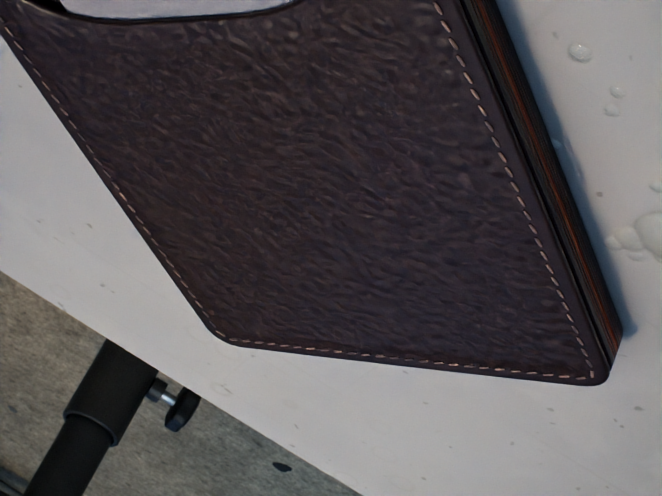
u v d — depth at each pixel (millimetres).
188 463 2399
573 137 208
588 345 231
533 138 204
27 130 271
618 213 217
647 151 203
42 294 328
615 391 259
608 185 213
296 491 2300
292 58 203
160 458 2436
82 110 237
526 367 244
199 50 211
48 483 1200
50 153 275
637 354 246
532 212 209
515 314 232
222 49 208
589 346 231
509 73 196
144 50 217
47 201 291
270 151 224
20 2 220
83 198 284
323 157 220
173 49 213
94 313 324
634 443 271
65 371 2303
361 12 189
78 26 219
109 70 225
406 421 302
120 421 1249
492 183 207
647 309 234
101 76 227
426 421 299
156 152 238
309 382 307
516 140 199
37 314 2169
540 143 206
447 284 234
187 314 305
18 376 2412
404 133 206
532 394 272
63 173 279
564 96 202
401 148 210
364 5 188
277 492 2337
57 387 2375
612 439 273
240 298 267
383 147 211
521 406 277
